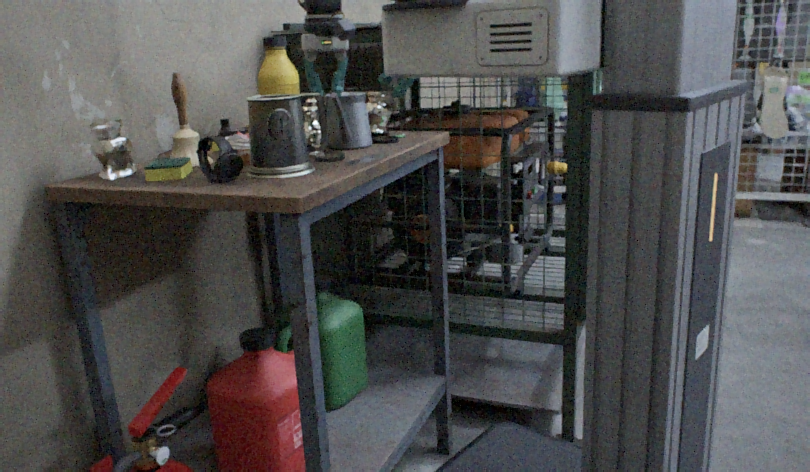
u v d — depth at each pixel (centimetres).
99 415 123.3
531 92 366.7
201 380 156.6
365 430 142.2
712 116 78.1
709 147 79.0
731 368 205.2
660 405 81.7
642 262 78.6
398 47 80.5
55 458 120.6
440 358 162.5
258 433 119.0
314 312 102.0
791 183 341.6
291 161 108.0
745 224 349.1
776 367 204.5
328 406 149.2
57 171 117.1
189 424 147.7
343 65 117.5
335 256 213.3
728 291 263.7
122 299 132.7
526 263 199.7
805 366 204.2
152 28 135.4
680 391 84.3
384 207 245.7
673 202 74.7
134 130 132.8
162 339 143.8
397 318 177.9
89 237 124.4
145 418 98.5
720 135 81.6
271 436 119.3
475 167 178.1
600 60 78.9
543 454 125.5
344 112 130.1
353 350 152.0
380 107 145.2
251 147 108.9
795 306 247.0
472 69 74.9
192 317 152.2
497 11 71.1
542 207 402.3
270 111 105.6
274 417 118.7
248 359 123.1
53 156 116.2
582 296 158.3
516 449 127.4
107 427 123.5
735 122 85.7
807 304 248.2
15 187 110.0
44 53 113.3
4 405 110.7
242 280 168.7
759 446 167.1
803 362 206.7
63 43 116.6
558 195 404.7
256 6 166.8
